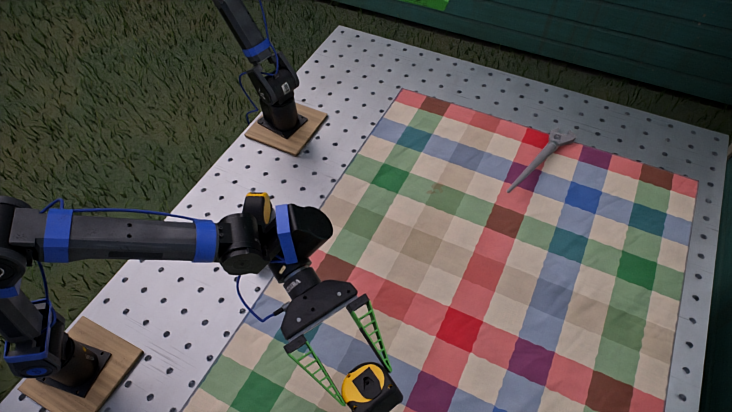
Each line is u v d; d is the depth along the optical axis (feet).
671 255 3.151
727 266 4.706
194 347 2.884
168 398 2.716
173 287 3.119
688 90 7.249
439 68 4.311
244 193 3.550
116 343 2.879
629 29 6.975
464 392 2.688
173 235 2.039
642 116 3.894
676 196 3.423
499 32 7.951
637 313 2.927
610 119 3.885
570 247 3.207
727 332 4.231
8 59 8.343
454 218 3.367
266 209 3.279
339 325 2.936
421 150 3.744
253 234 2.202
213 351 2.866
